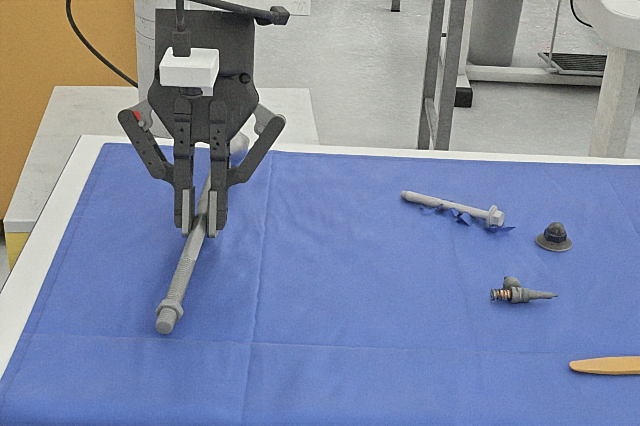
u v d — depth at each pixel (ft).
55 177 3.776
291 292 2.407
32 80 6.334
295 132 4.232
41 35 6.237
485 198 2.876
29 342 2.188
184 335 2.237
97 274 2.436
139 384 2.077
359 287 2.438
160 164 2.506
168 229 2.640
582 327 2.334
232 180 2.527
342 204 2.805
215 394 2.056
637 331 2.331
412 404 2.055
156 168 2.508
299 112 4.418
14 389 2.037
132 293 2.372
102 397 2.025
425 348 2.234
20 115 6.399
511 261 2.577
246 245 2.587
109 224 2.648
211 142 2.477
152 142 2.529
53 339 2.202
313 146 3.132
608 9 3.887
